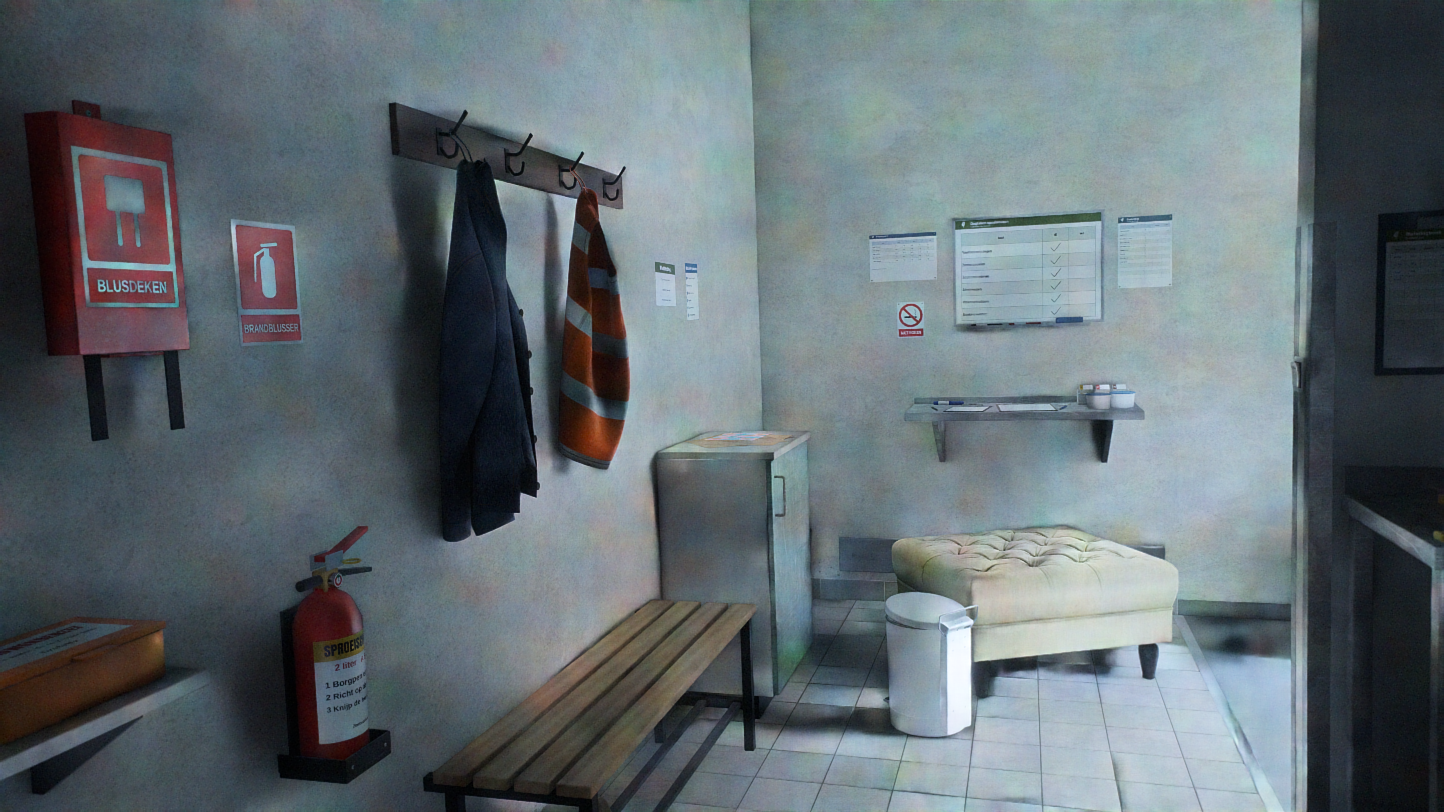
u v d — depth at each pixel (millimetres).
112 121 1453
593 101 3052
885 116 4676
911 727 3334
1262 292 4325
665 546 3551
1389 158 2296
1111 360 4510
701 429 4033
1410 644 2374
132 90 1485
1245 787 2927
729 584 3500
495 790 2116
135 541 1481
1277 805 2816
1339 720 2429
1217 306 4376
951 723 3297
